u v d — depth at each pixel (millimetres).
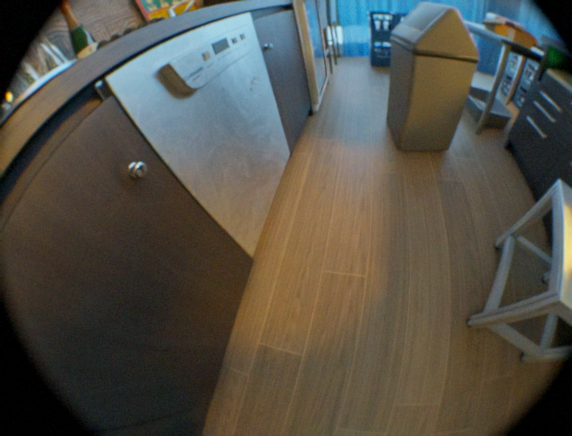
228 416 500
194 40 345
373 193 997
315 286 787
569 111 360
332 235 907
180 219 414
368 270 783
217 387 580
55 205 156
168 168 370
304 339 669
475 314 560
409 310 652
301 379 577
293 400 530
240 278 689
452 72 671
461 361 474
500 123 1087
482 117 1007
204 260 501
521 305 305
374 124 1334
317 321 703
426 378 481
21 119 84
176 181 394
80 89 155
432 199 908
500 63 667
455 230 788
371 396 493
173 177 384
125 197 277
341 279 784
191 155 425
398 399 461
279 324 718
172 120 354
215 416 499
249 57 576
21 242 103
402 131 1021
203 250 496
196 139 432
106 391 171
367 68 2042
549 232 586
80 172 192
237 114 577
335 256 847
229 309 621
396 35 756
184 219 426
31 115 96
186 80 328
